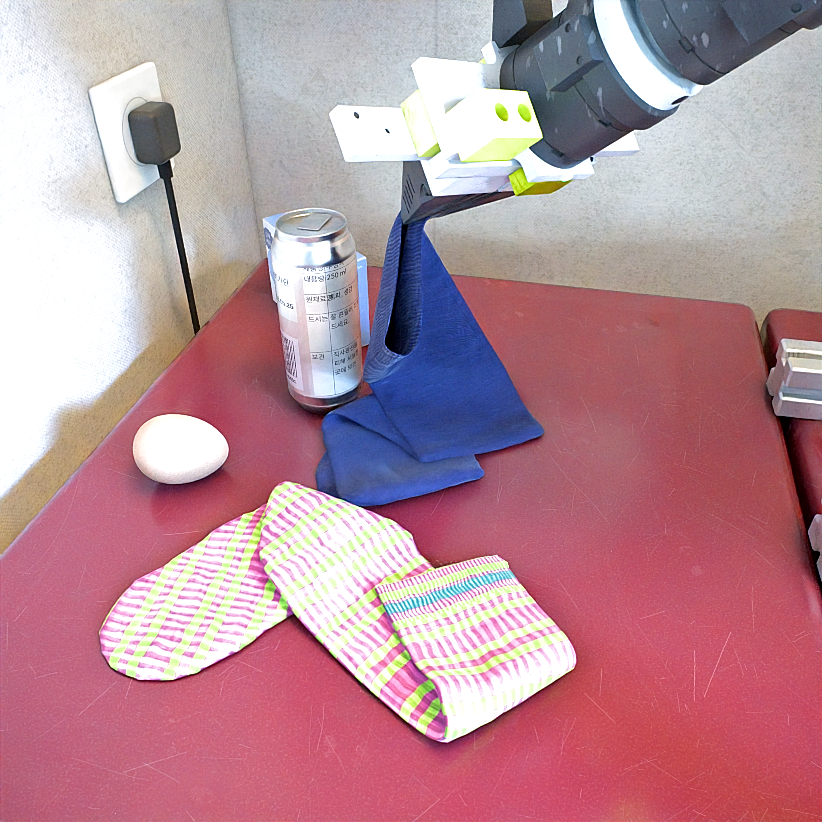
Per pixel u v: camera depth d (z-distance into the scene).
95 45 0.539
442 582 0.399
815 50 0.625
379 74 0.718
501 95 0.291
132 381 0.643
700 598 0.402
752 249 0.733
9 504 0.516
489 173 0.336
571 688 0.360
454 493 0.467
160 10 0.610
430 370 0.527
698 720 0.347
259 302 0.660
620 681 0.363
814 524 0.430
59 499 0.466
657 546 0.431
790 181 0.689
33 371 0.522
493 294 0.668
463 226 0.788
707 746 0.337
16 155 0.479
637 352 0.592
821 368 0.503
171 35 0.630
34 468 0.536
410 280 0.418
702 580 0.411
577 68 0.287
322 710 0.352
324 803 0.318
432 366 0.524
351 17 0.694
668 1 0.266
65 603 0.403
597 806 0.317
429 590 0.395
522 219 0.769
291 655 0.376
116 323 0.609
